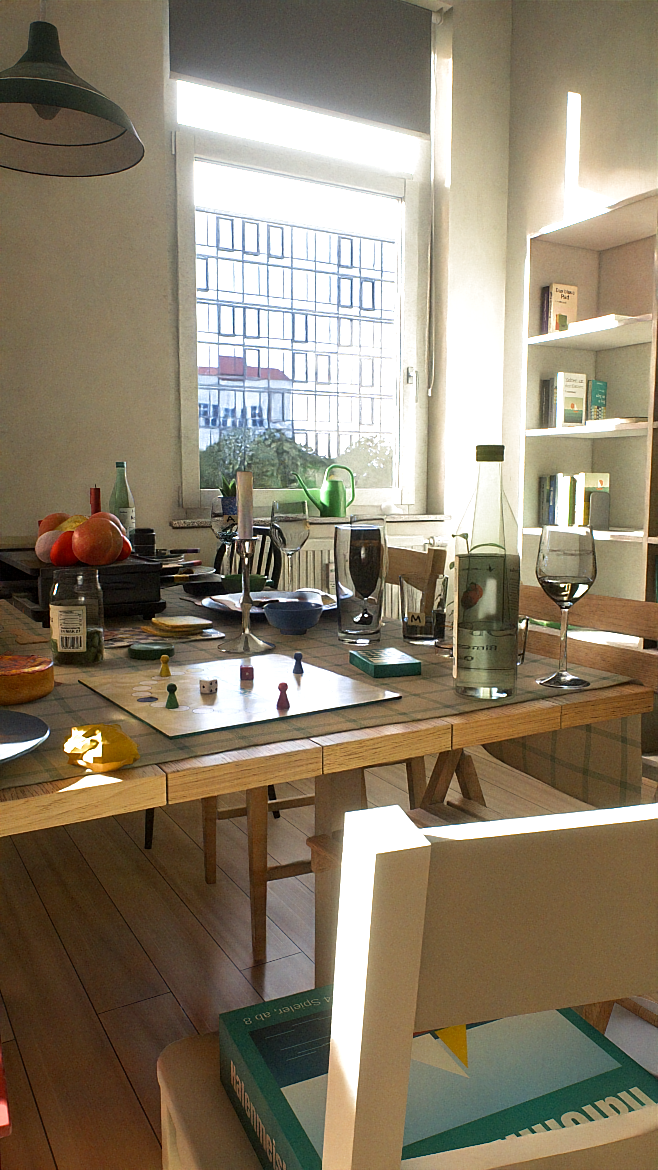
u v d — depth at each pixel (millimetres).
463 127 3661
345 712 905
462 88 3639
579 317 3338
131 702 928
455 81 3618
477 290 3785
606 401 3367
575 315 3244
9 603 1691
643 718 2875
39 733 771
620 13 3229
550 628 3228
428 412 3878
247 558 1224
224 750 780
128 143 1683
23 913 1981
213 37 3122
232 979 1721
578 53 3416
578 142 3442
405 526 3723
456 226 3695
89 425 3014
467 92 3653
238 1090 733
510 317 3841
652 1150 463
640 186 3195
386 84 3492
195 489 3348
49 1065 1467
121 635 1320
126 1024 1578
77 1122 1337
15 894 2071
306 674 1062
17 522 2928
